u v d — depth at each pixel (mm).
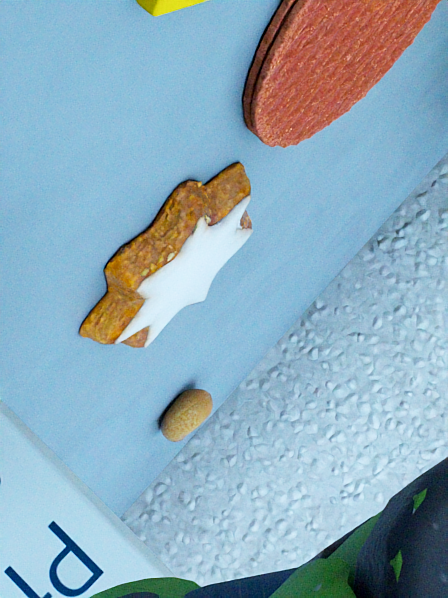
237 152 338
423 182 539
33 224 276
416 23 359
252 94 311
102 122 267
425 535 68
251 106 313
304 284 485
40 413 361
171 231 325
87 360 360
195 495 538
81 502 238
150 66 267
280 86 314
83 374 366
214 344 448
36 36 226
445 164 538
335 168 414
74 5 228
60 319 324
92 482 450
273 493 531
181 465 541
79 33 236
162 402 448
